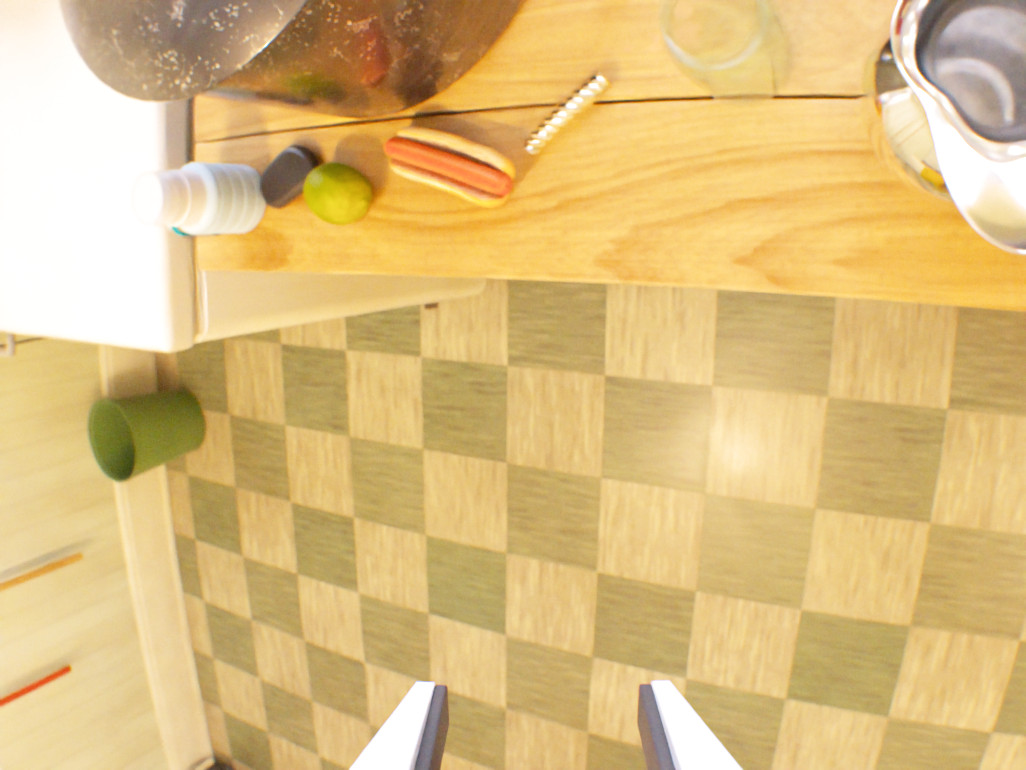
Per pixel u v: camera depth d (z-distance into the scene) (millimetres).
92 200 897
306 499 2019
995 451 1224
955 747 1326
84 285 933
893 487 1324
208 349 2103
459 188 613
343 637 2055
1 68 976
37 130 943
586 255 605
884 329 1288
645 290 1487
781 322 1375
